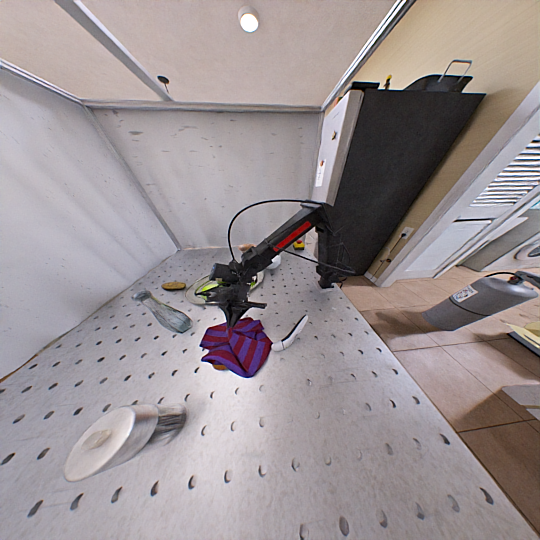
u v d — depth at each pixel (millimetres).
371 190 953
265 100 2043
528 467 533
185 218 824
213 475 198
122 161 595
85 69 1478
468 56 748
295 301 503
